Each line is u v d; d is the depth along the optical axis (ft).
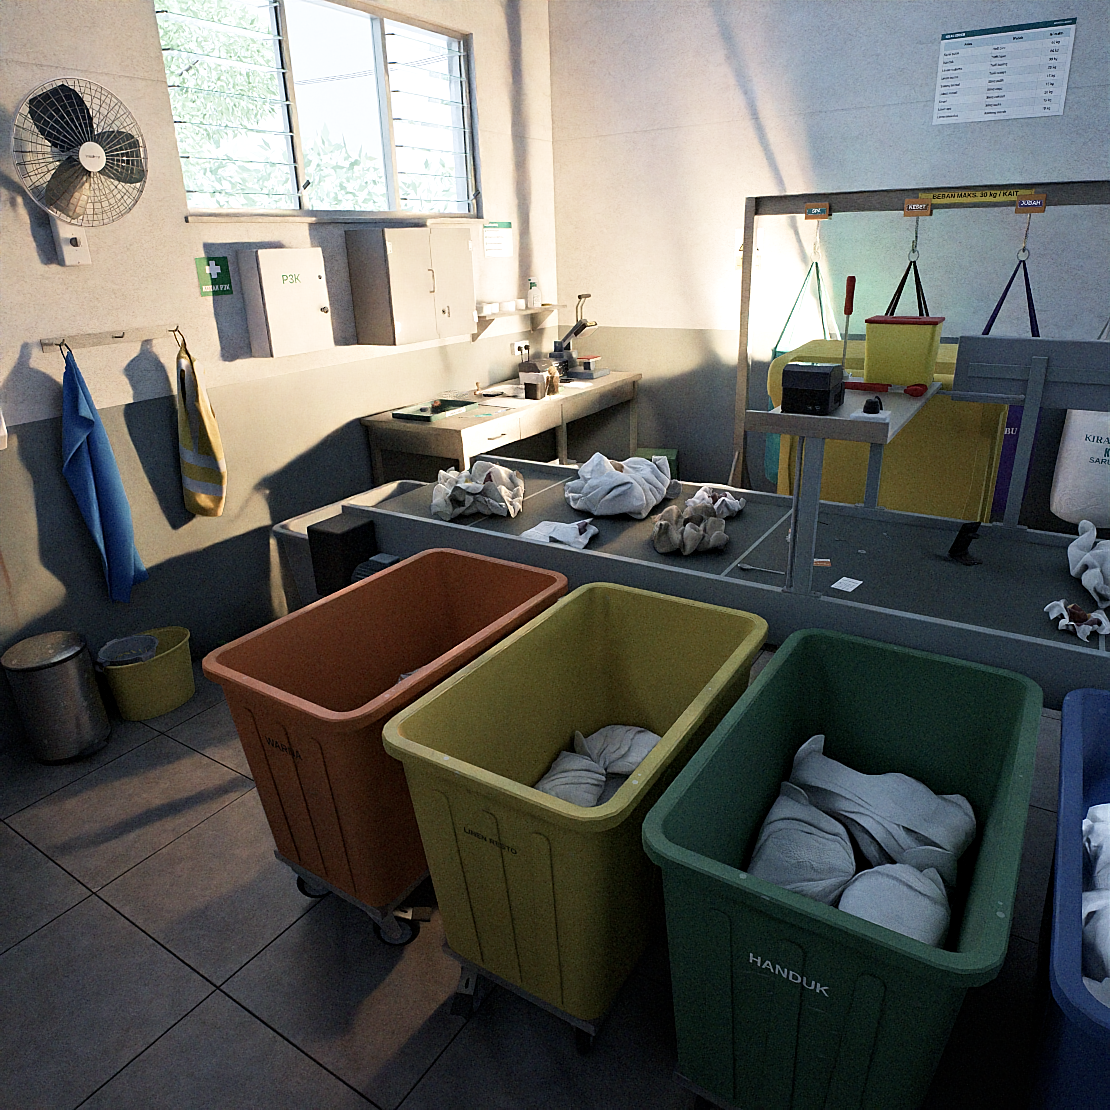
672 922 4.388
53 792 8.828
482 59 14.603
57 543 9.685
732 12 14.138
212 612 11.789
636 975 6.375
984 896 3.998
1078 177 12.213
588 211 16.990
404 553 9.137
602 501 8.838
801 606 6.633
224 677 5.964
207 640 11.798
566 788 6.591
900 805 5.774
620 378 16.808
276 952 6.688
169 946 6.764
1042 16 11.772
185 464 10.689
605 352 17.905
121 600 10.231
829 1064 4.114
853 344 10.488
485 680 6.076
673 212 15.988
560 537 8.090
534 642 6.611
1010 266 13.130
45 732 9.129
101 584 10.257
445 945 5.968
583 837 4.529
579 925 4.889
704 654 6.949
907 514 8.467
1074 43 11.673
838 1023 3.956
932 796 5.882
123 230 9.684
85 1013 6.142
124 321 9.908
